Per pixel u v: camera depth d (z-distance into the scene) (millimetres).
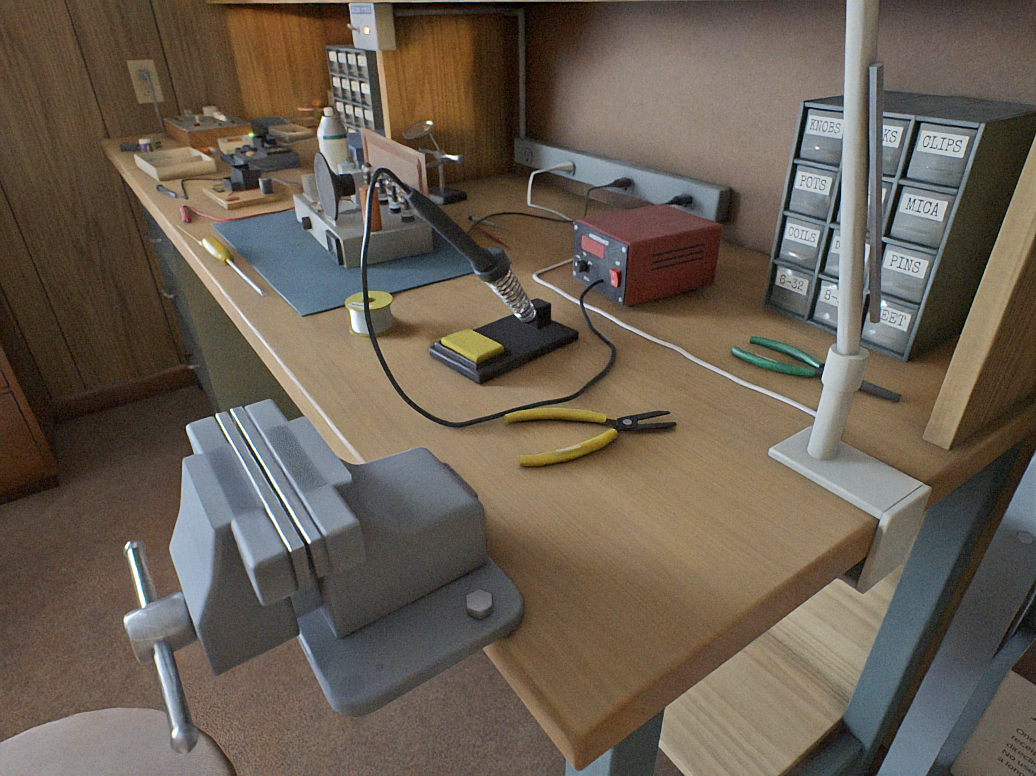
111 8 1828
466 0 871
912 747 642
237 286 915
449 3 1233
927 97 715
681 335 763
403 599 406
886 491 509
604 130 1193
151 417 2210
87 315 2112
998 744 628
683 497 518
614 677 383
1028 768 611
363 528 363
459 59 1289
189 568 350
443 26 1244
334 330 789
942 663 586
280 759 1210
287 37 2047
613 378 680
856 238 437
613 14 1092
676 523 493
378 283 908
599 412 625
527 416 608
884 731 1015
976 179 609
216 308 1816
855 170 411
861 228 434
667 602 429
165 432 2132
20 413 1739
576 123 1249
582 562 461
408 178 1019
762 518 496
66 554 1668
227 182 1325
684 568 454
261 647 360
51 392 2147
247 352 1919
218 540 317
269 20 2000
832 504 509
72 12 1785
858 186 416
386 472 433
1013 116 602
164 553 1666
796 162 732
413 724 1265
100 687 1343
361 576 377
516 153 1390
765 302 823
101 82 1884
